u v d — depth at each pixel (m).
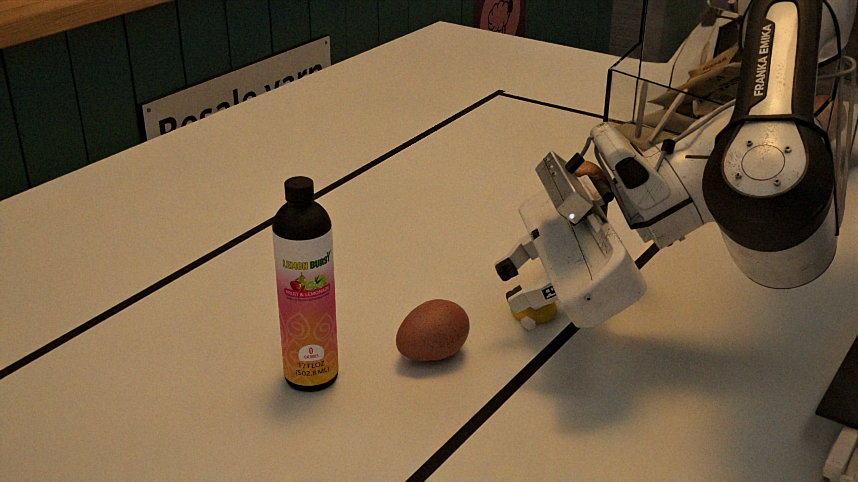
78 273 1.128
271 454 0.857
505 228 1.229
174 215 1.257
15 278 1.118
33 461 0.848
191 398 0.926
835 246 0.862
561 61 1.806
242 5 1.894
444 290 1.098
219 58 1.882
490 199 1.301
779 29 0.840
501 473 0.837
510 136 1.491
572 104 1.611
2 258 1.158
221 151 1.437
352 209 1.273
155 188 1.327
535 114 1.571
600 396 0.931
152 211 1.266
